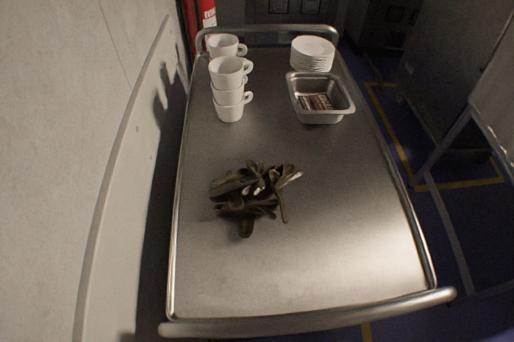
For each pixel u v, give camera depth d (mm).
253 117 689
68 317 272
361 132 659
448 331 1040
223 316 416
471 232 1358
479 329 1011
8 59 196
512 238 1299
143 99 571
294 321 327
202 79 792
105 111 428
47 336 223
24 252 218
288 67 827
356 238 495
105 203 388
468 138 1378
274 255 480
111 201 405
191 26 1016
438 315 1099
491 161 1688
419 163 1681
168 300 418
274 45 2392
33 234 237
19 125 223
